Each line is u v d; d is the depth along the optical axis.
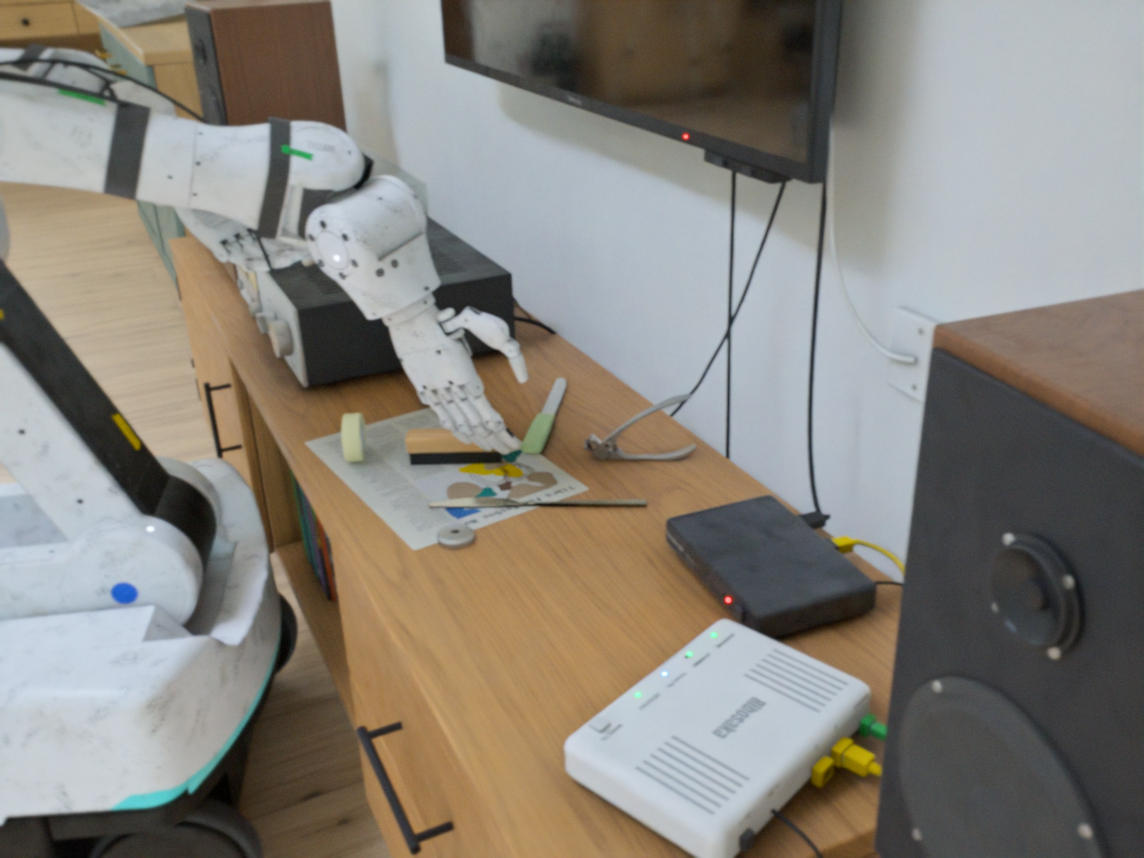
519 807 0.781
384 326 1.455
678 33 1.126
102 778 1.165
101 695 1.137
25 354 1.193
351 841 1.438
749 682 0.835
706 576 1.004
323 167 1.020
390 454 1.283
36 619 1.253
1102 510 0.415
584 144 1.597
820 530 1.105
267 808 1.495
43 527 1.406
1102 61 0.808
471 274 1.506
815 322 1.091
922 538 0.527
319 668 1.762
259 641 1.356
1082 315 0.505
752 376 1.320
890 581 0.996
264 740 1.616
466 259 1.569
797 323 1.214
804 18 0.943
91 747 1.152
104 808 1.179
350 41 2.600
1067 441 0.426
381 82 2.445
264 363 1.550
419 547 1.097
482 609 0.999
